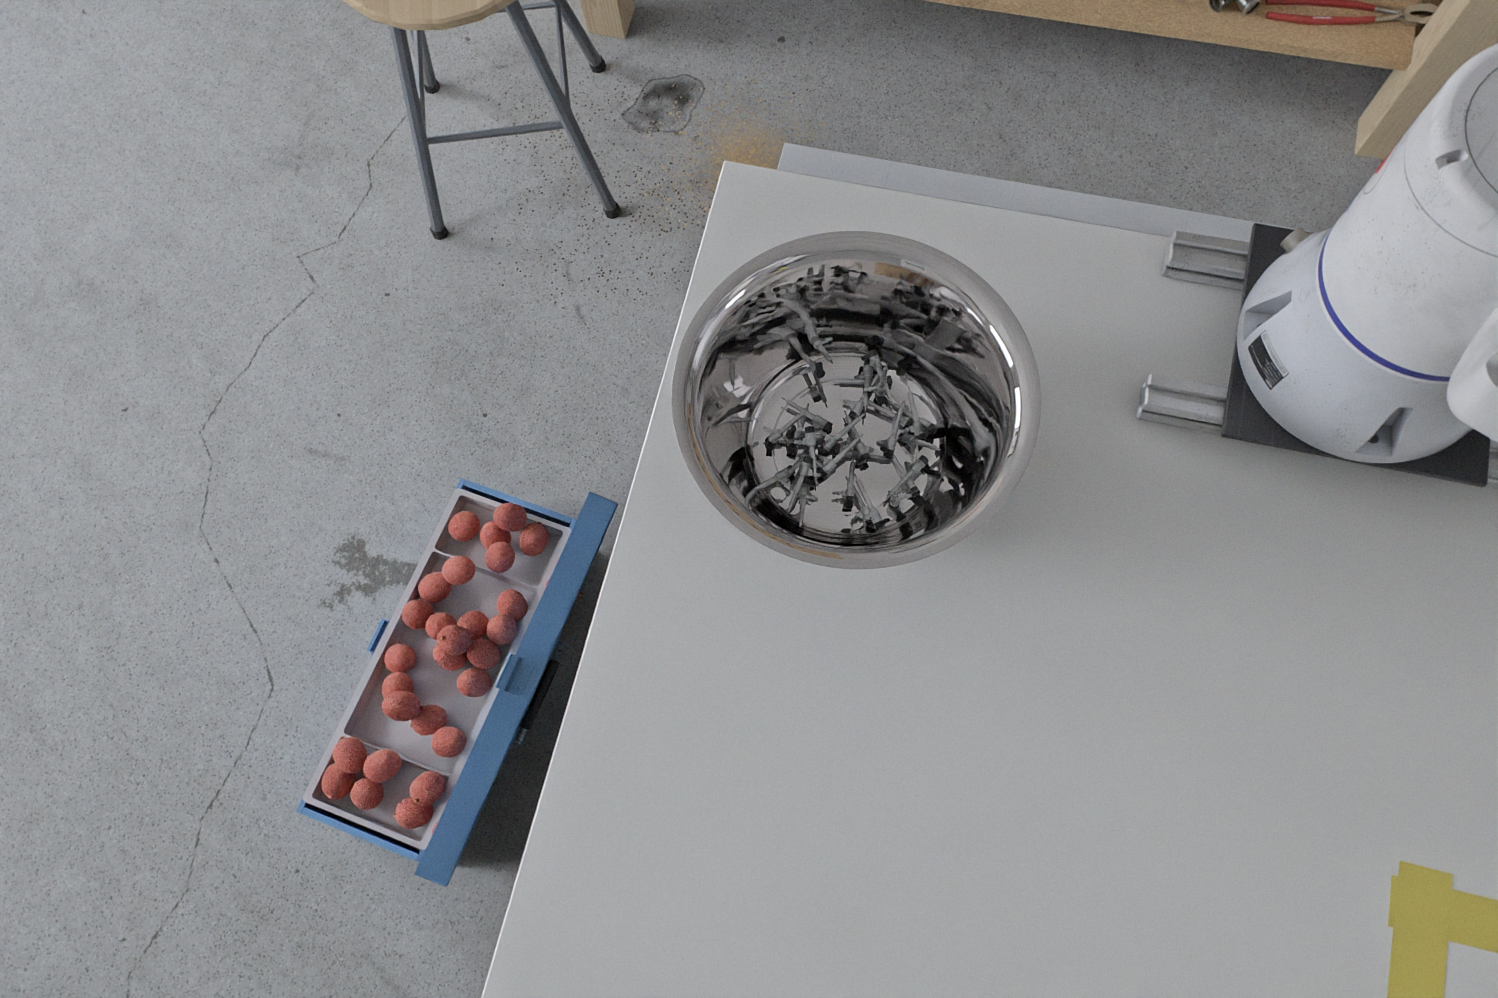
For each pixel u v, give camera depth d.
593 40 2.159
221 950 1.720
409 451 1.938
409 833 1.622
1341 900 0.905
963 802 0.941
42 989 1.719
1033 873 0.923
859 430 1.037
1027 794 0.941
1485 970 0.886
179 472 1.949
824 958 0.913
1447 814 0.919
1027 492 1.015
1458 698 0.945
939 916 0.917
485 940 1.703
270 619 1.865
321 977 1.701
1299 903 0.906
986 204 1.104
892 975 0.907
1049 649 0.974
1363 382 0.903
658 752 0.966
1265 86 2.051
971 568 0.998
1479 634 0.959
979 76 2.090
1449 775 0.928
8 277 2.077
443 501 1.908
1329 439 0.956
